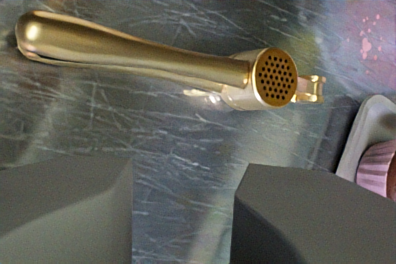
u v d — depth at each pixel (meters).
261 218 0.062
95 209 0.068
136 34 0.302
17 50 0.268
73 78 0.284
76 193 0.068
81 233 0.066
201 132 0.326
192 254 0.325
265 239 0.061
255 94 0.301
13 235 0.054
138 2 0.302
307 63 0.368
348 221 0.063
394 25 0.413
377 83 0.405
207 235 0.330
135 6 0.301
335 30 0.381
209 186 0.330
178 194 0.319
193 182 0.324
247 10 0.341
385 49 0.409
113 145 0.296
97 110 0.291
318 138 0.375
